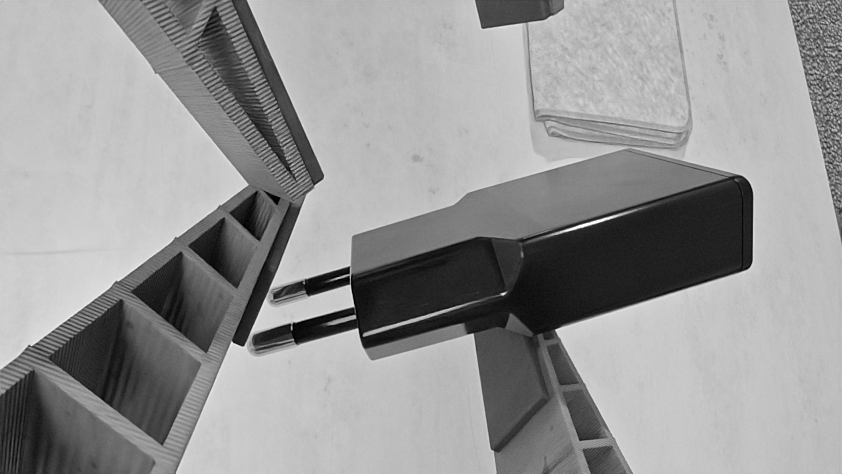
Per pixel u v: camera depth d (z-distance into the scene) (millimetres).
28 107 228
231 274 64
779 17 465
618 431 313
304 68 281
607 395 315
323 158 275
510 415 78
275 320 251
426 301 69
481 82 323
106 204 232
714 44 420
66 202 227
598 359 317
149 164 242
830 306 414
